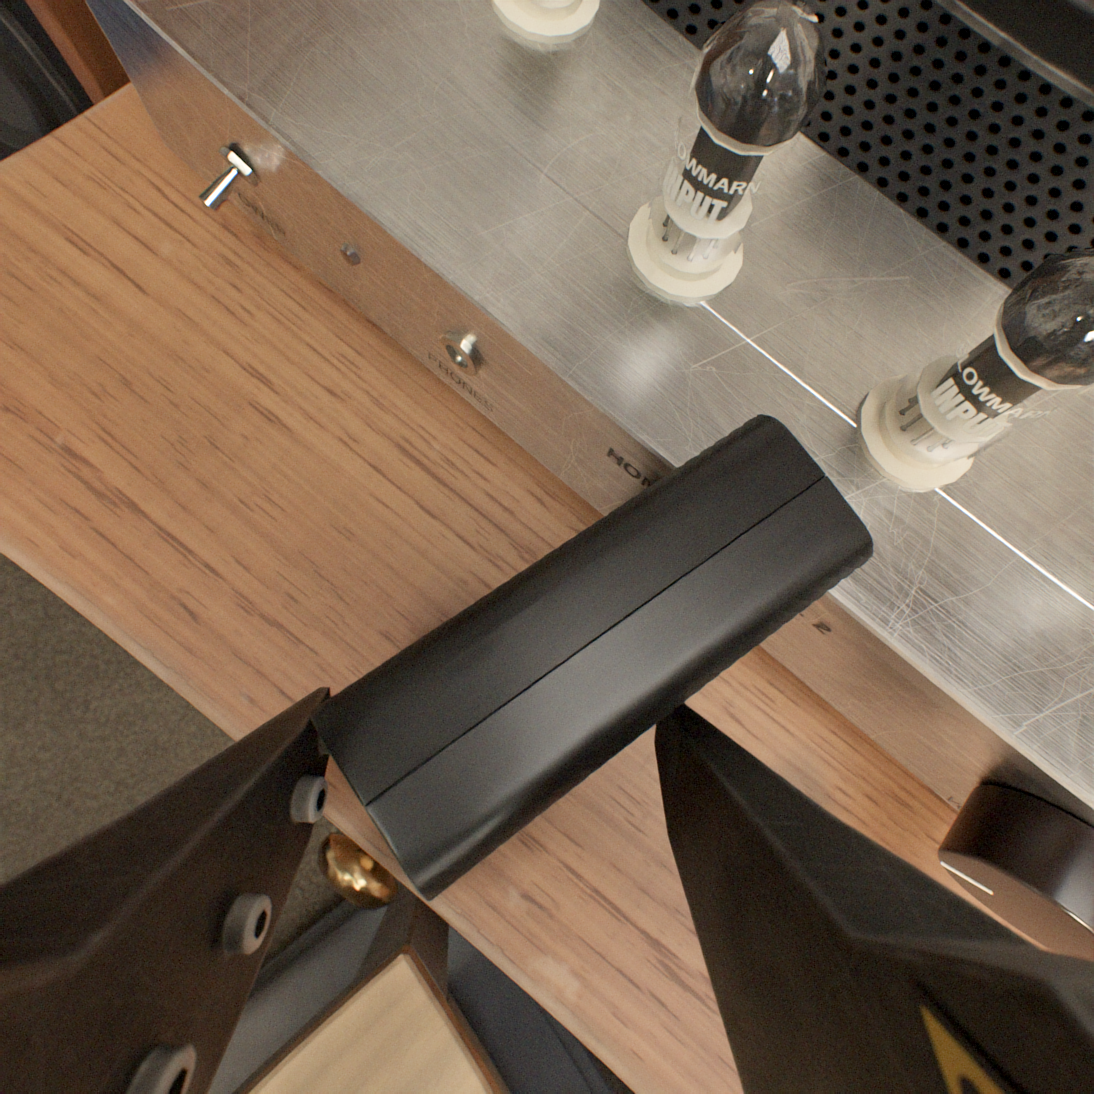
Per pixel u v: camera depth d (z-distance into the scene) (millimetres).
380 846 182
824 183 186
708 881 101
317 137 170
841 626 161
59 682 844
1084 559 167
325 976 672
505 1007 684
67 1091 68
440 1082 241
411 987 247
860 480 165
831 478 165
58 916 69
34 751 824
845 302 177
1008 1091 54
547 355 160
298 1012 663
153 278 213
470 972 687
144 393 204
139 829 81
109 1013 70
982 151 194
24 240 210
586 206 175
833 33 198
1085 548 168
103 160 220
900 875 79
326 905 819
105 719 840
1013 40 200
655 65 188
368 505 203
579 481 196
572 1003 178
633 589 108
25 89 280
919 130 193
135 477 197
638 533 110
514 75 182
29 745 825
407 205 168
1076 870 152
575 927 183
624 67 187
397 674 101
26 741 826
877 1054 67
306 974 671
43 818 809
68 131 221
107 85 252
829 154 188
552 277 169
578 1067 682
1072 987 50
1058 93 200
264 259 219
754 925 88
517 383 177
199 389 206
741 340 171
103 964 68
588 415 165
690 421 164
